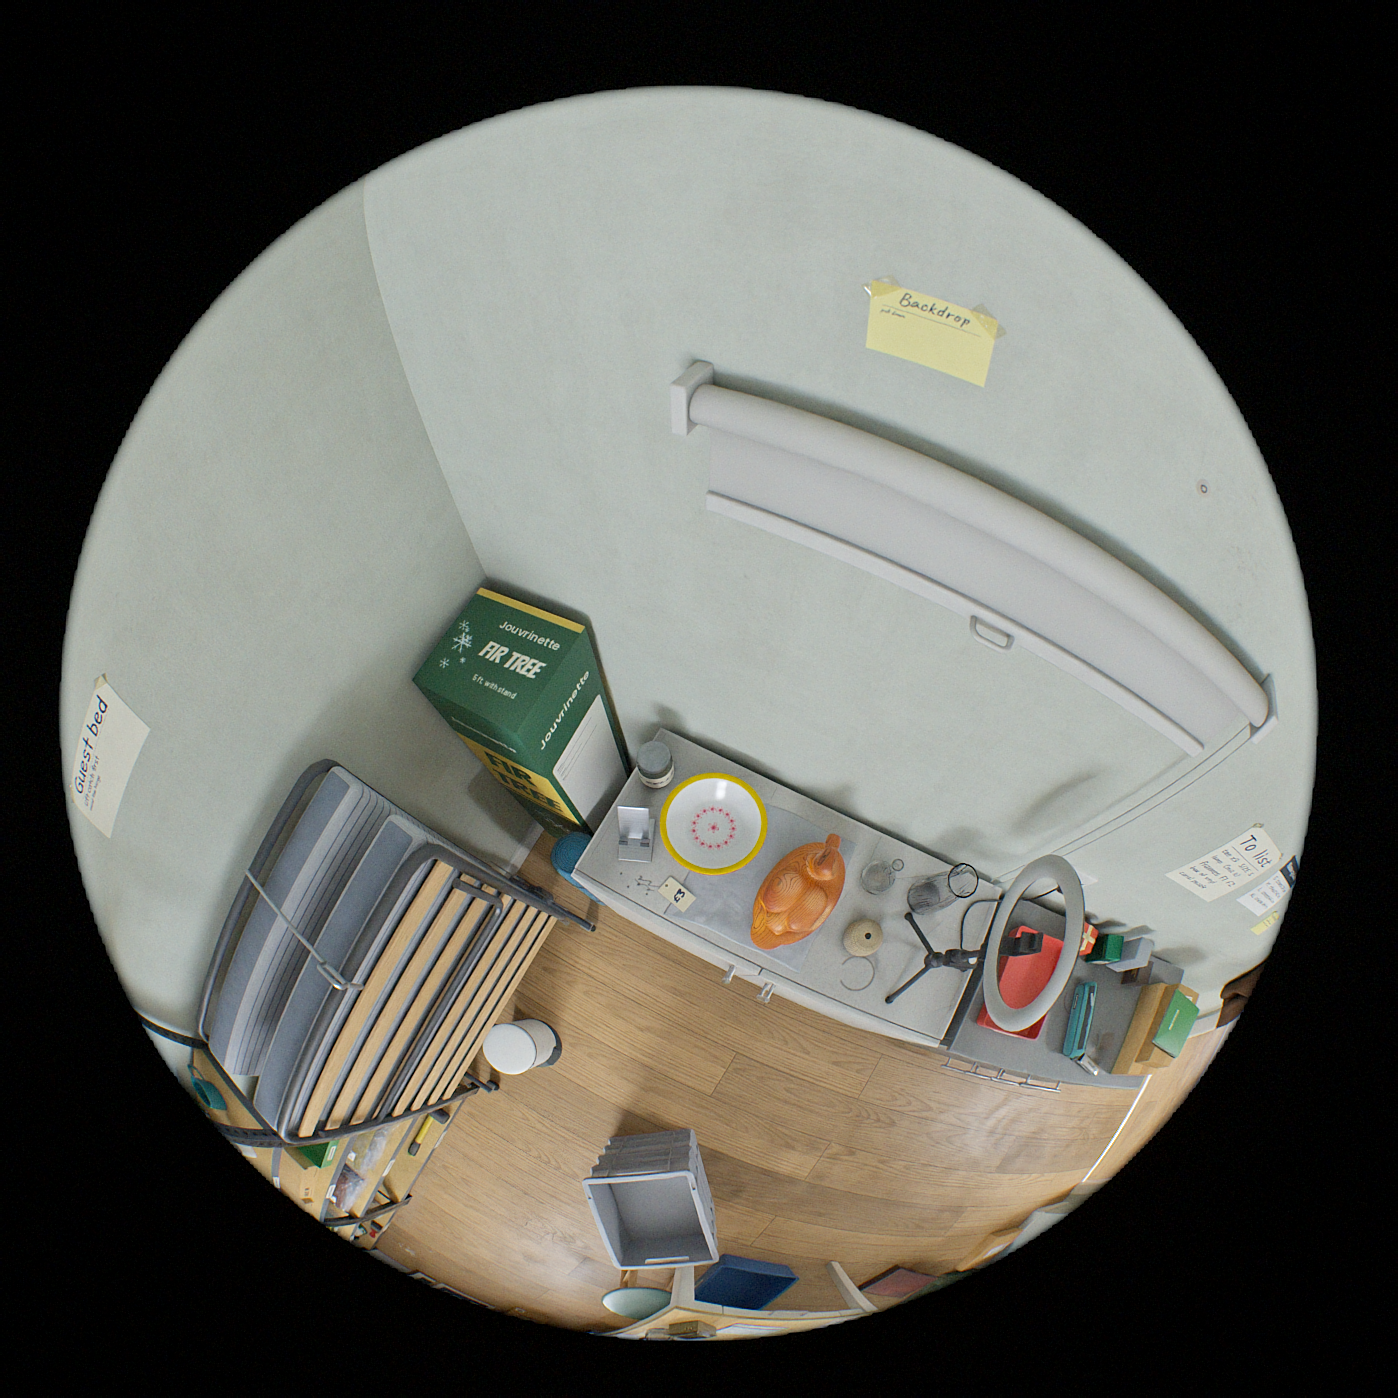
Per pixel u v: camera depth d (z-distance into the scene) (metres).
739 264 0.351
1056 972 0.512
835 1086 1.530
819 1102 1.505
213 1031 0.529
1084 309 0.218
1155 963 0.921
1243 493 0.211
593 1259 1.156
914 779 0.930
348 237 0.356
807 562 0.642
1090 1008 0.862
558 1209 1.287
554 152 0.262
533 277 0.433
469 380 0.619
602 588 0.929
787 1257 1.155
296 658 0.722
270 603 0.629
